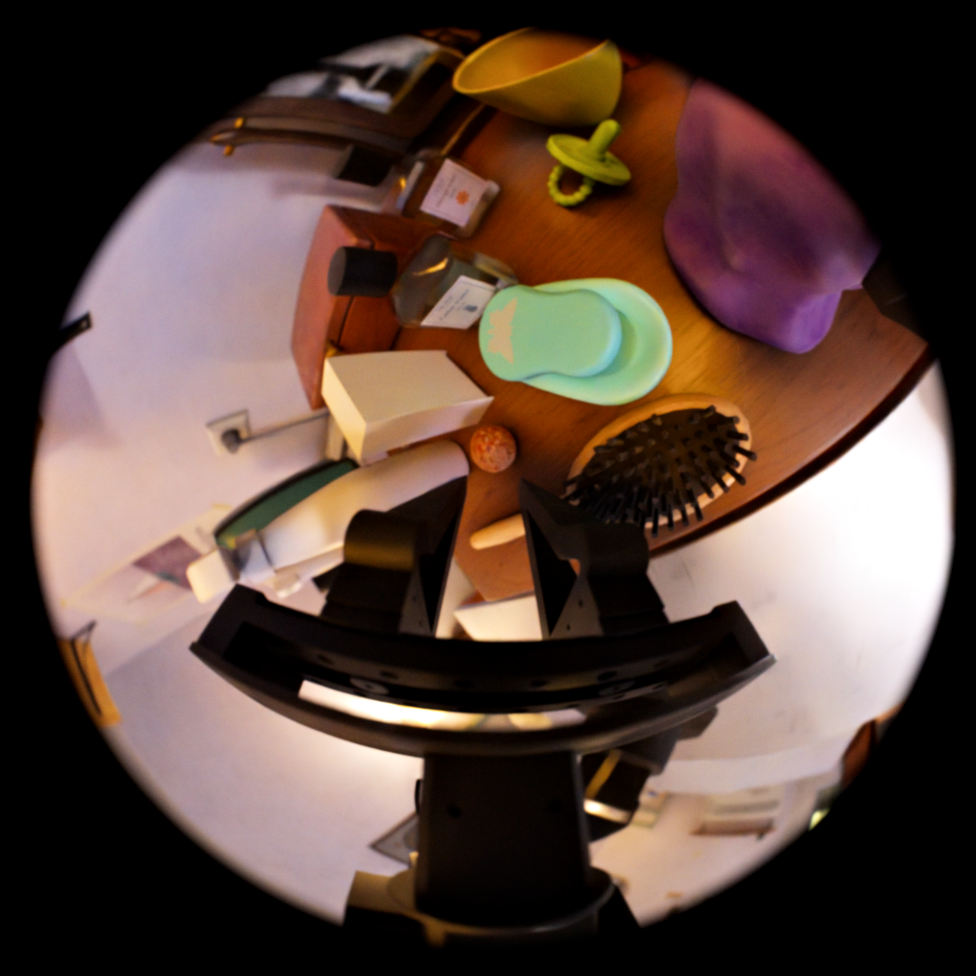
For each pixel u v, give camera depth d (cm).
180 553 34.2
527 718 106.9
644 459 11.1
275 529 12.8
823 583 7.5
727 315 6.6
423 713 86.7
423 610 6.9
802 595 8.9
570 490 15.6
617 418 13.5
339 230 10.4
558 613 8.7
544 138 6.3
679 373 10.4
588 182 6.7
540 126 5.6
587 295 8.2
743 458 8.7
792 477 9.7
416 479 17.9
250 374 26.0
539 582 9.6
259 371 27.0
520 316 11.1
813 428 6.1
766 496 11.0
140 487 16.4
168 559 30.6
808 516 8.2
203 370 18.3
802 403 6.2
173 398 16.1
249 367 24.9
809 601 8.4
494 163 9.1
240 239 9.6
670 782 59.8
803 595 8.8
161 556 27.7
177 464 22.9
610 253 9.5
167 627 40.7
